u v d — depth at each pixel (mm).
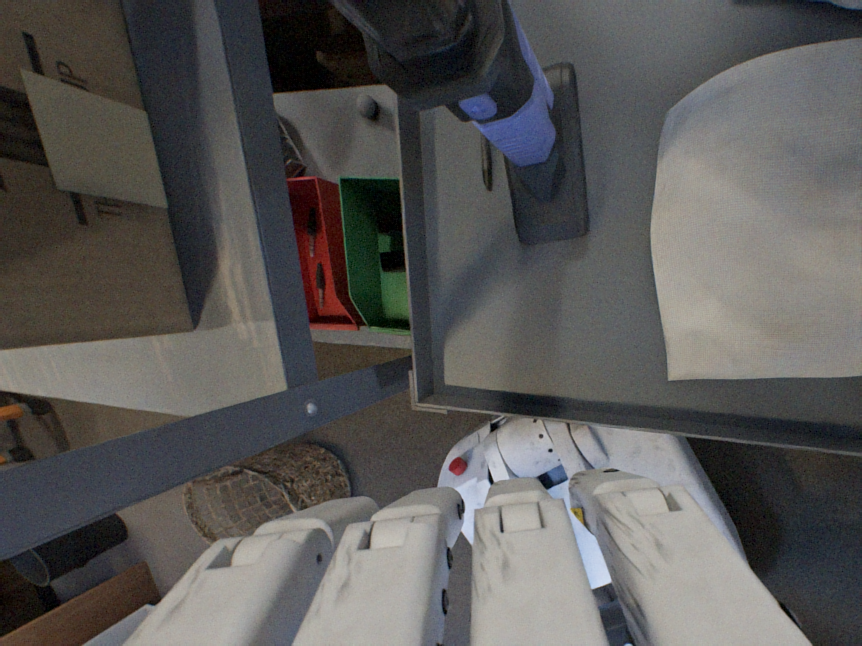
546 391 349
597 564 855
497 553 54
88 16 207
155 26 219
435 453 1322
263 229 249
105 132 220
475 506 891
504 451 831
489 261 323
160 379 310
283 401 277
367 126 562
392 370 397
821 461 1031
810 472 1047
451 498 87
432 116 298
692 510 59
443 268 335
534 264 316
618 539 57
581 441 750
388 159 570
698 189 265
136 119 231
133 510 1852
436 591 55
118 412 1644
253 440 259
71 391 341
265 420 265
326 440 1419
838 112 241
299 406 291
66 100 204
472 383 364
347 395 339
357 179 519
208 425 230
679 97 258
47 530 170
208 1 208
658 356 316
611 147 277
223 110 225
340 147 581
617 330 317
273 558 56
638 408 334
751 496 1108
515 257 317
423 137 304
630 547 54
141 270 247
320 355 1302
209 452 232
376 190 583
